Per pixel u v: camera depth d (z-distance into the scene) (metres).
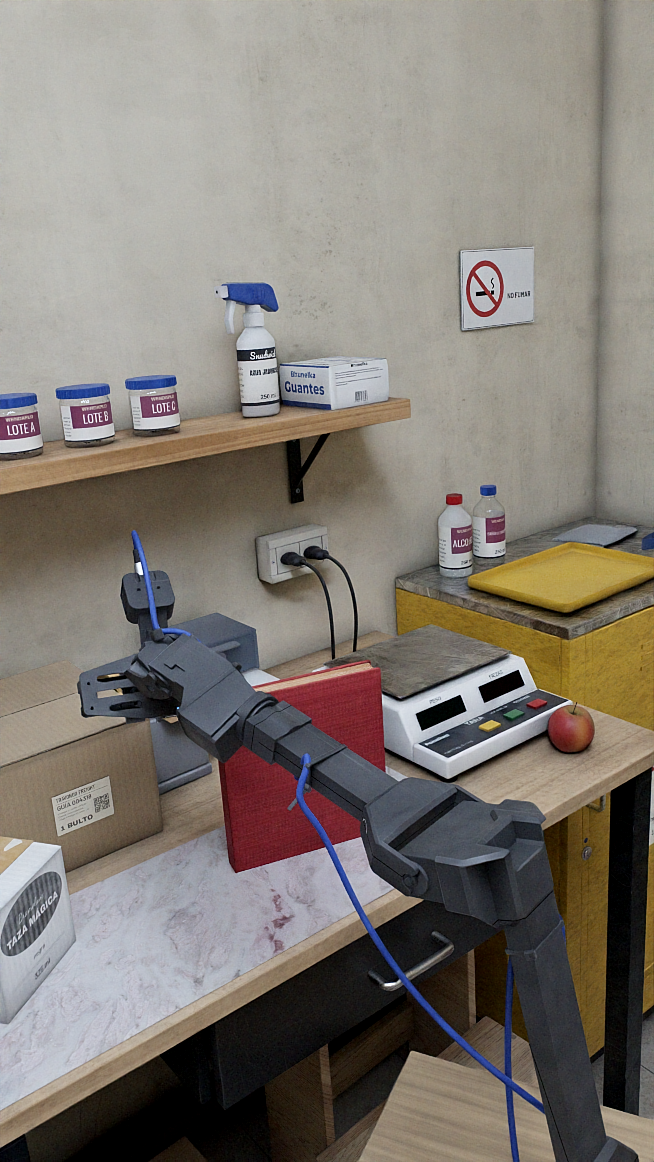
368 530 1.737
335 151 1.538
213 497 1.522
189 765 1.285
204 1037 0.951
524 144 1.791
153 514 1.462
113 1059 0.838
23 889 0.899
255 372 1.406
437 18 1.612
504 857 0.652
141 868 1.107
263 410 1.424
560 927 0.688
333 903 1.022
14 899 0.886
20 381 1.299
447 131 1.672
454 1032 0.765
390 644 1.472
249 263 1.481
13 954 0.887
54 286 1.303
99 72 1.285
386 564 1.781
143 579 0.970
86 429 1.247
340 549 1.705
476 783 1.241
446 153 1.680
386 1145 0.949
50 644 1.400
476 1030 1.649
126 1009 0.892
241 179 1.445
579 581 1.696
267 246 1.495
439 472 1.820
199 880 1.077
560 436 2.018
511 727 1.296
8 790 1.043
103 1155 1.568
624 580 1.633
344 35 1.507
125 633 1.472
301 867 1.088
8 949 0.879
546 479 2.017
